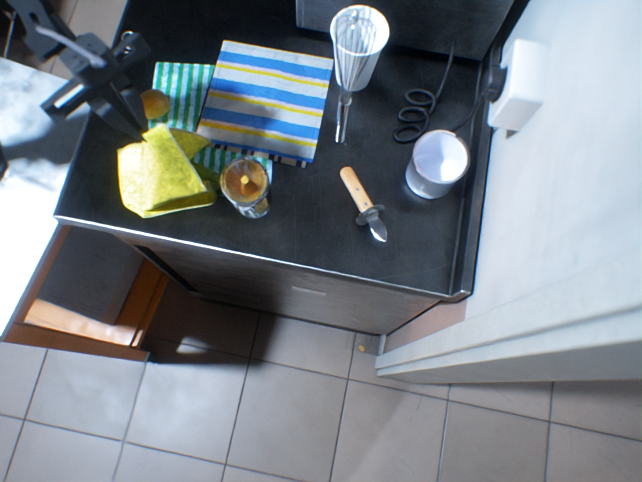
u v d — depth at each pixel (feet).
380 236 2.617
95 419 5.369
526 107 2.117
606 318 1.296
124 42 2.119
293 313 5.040
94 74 1.802
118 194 2.782
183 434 5.338
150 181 2.520
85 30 6.582
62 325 4.902
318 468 5.264
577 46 1.835
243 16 3.079
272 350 5.566
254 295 4.428
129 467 5.252
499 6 2.558
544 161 1.934
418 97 2.948
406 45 2.975
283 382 5.480
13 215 2.957
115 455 5.280
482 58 2.948
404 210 2.771
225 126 2.868
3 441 5.306
